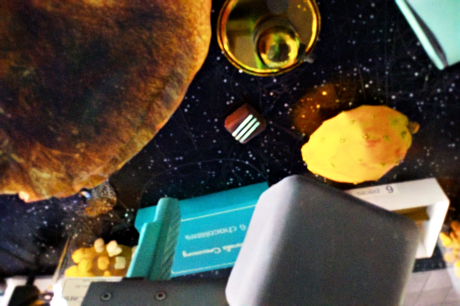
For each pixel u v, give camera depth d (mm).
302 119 351
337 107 343
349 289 52
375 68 318
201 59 211
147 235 189
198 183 402
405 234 54
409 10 268
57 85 205
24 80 200
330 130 321
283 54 232
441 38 272
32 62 195
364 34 298
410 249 54
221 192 409
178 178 397
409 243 54
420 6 257
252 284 52
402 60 313
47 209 426
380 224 54
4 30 179
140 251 178
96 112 220
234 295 58
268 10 241
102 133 230
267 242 53
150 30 195
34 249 476
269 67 244
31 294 453
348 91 332
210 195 410
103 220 439
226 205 392
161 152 374
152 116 229
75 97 210
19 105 208
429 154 381
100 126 226
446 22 261
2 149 224
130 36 195
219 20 246
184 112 344
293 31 235
